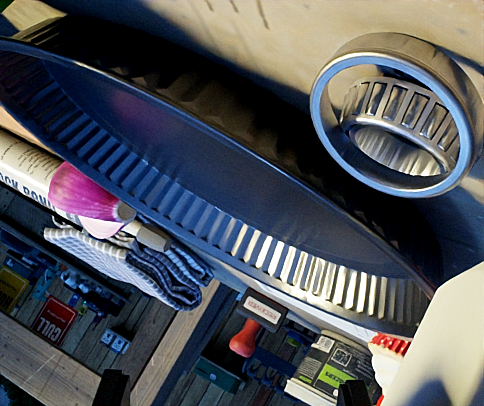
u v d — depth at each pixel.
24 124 0.427
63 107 0.436
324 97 0.199
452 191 0.252
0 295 1.234
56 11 0.302
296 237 0.447
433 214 0.284
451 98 0.167
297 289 0.482
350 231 0.365
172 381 1.030
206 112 0.241
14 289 1.234
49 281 3.856
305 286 0.479
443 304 0.218
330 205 0.234
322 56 0.212
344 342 0.794
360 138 0.219
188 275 0.823
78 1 0.277
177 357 1.007
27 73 0.389
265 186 0.373
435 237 0.302
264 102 0.252
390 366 0.439
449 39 0.168
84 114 0.450
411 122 0.190
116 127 0.434
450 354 0.197
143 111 0.366
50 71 0.398
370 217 0.256
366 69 0.204
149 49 0.259
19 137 0.735
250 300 0.838
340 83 0.222
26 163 0.689
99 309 5.551
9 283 1.240
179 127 0.358
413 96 0.192
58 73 0.392
